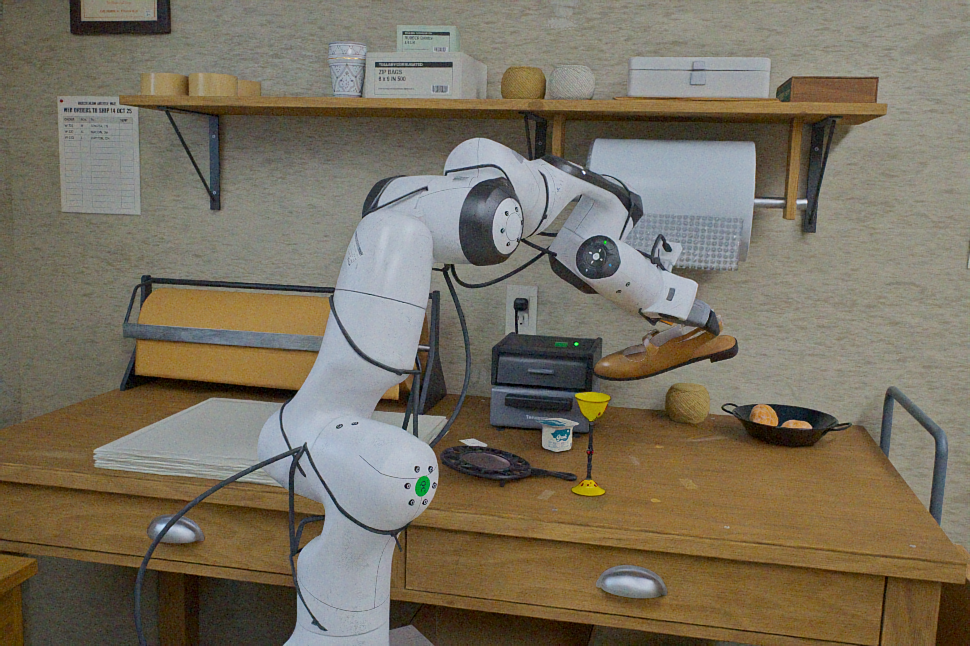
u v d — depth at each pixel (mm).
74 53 2242
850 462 1693
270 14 2126
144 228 2269
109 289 2312
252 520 1497
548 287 2081
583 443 1766
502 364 1842
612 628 2162
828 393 1986
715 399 2038
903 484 1573
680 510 1413
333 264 2180
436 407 2013
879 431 1975
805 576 1323
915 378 1945
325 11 2098
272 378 1998
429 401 1980
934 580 1258
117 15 2192
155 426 1678
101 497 1550
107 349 2338
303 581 1085
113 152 2253
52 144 2289
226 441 1592
